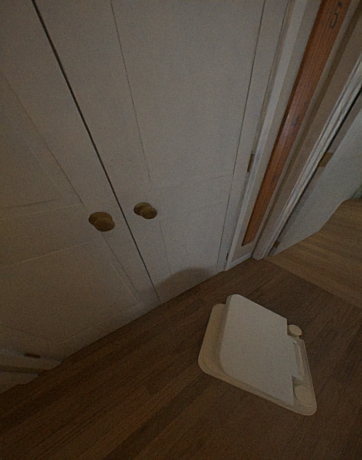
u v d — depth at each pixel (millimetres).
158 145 430
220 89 429
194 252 879
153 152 434
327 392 675
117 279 669
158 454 559
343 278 1195
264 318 651
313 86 586
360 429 588
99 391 707
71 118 310
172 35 317
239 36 379
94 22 258
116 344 868
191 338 879
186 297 1108
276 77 482
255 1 355
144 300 899
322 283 1163
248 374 481
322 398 660
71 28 250
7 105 264
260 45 416
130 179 443
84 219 441
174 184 539
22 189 334
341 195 1348
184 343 859
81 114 320
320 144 738
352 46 534
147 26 292
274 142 681
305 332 882
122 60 303
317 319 941
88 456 561
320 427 596
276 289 1135
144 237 605
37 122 289
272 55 449
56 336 683
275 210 1039
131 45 295
